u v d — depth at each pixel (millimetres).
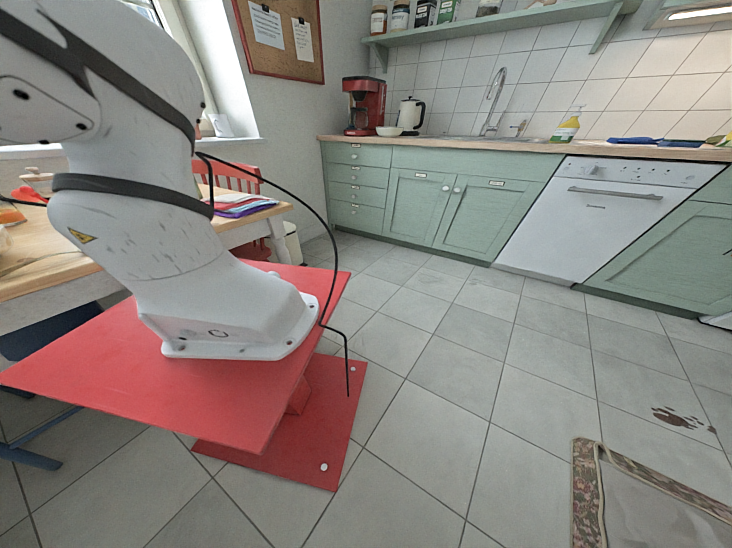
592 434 728
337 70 1368
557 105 1226
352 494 607
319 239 1922
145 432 725
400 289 1353
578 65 1107
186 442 703
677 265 1013
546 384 866
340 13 1217
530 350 995
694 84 986
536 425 748
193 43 1023
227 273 271
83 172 191
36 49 112
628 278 1141
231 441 211
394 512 579
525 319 1152
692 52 942
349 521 566
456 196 1299
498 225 1293
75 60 125
